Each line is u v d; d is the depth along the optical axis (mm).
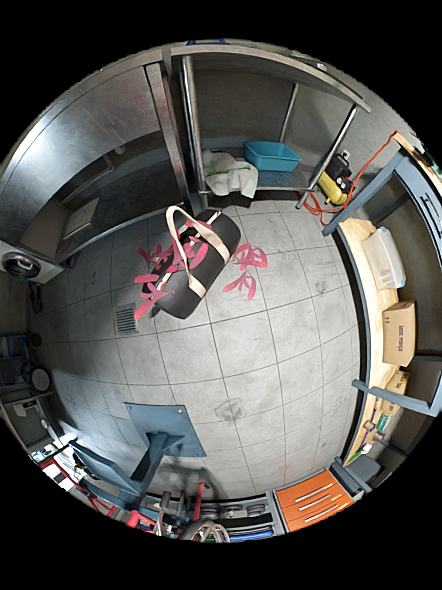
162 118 187
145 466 248
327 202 833
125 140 208
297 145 666
